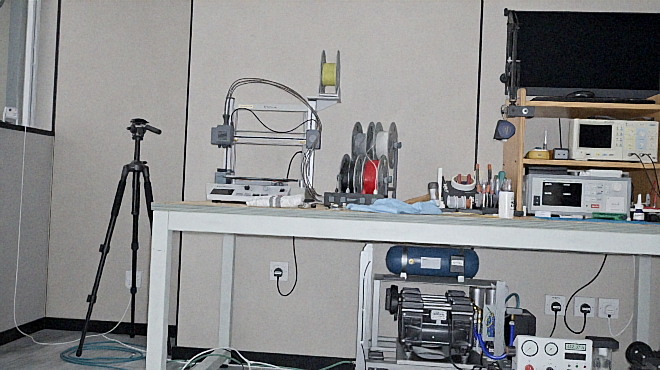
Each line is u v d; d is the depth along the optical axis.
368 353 2.690
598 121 2.360
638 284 2.640
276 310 2.866
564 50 2.581
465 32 2.810
